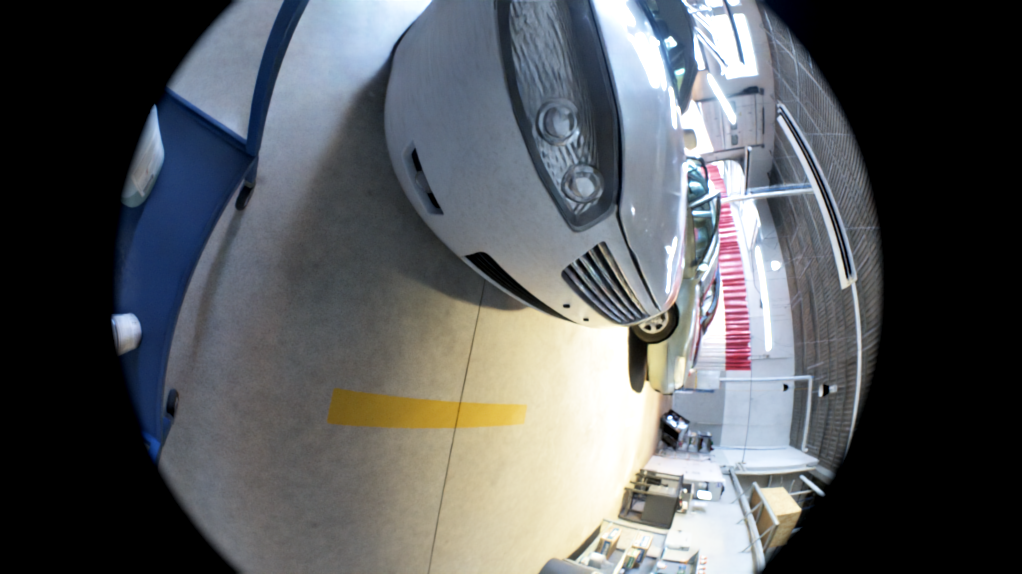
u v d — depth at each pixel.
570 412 1.925
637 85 0.479
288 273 0.645
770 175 7.999
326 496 0.624
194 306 0.432
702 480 3.763
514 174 0.480
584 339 2.192
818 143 3.651
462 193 0.551
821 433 3.639
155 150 0.175
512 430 1.365
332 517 0.616
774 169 8.115
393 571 0.711
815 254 5.478
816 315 5.602
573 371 1.991
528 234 0.576
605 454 2.607
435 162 0.536
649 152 0.541
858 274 2.737
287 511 0.512
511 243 0.613
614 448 2.883
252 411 0.520
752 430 7.792
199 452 0.360
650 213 0.580
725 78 6.037
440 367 1.041
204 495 0.316
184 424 0.348
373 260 0.858
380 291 0.871
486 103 0.422
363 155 0.835
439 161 0.529
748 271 10.183
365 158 0.841
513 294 0.999
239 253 0.538
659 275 0.741
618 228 0.549
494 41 0.370
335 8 0.665
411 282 0.970
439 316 1.059
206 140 0.309
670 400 9.347
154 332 0.234
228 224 0.511
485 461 1.187
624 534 2.759
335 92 0.737
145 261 0.222
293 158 0.650
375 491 0.756
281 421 0.579
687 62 1.615
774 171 8.141
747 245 10.289
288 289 0.643
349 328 0.778
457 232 0.656
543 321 1.681
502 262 0.687
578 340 2.092
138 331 0.192
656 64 0.645
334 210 0.758
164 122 0.202
